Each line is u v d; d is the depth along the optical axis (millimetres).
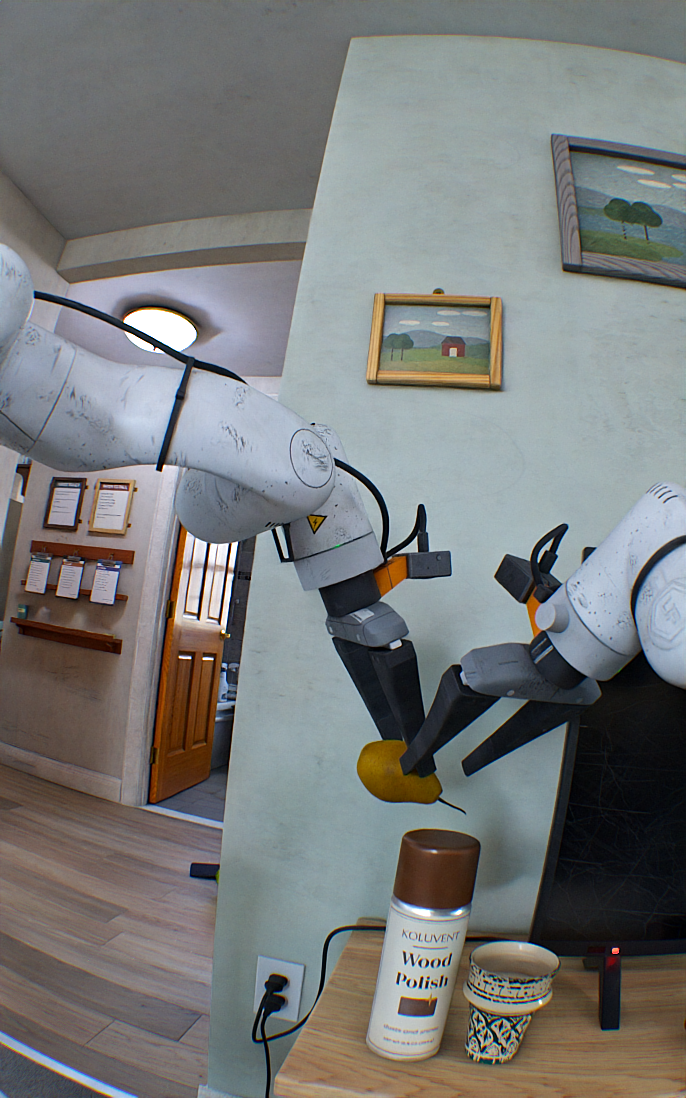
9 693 3116
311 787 806
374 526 856
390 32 1047
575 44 973
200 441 390
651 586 335
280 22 1035
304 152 1519
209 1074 735
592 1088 327
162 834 2525
